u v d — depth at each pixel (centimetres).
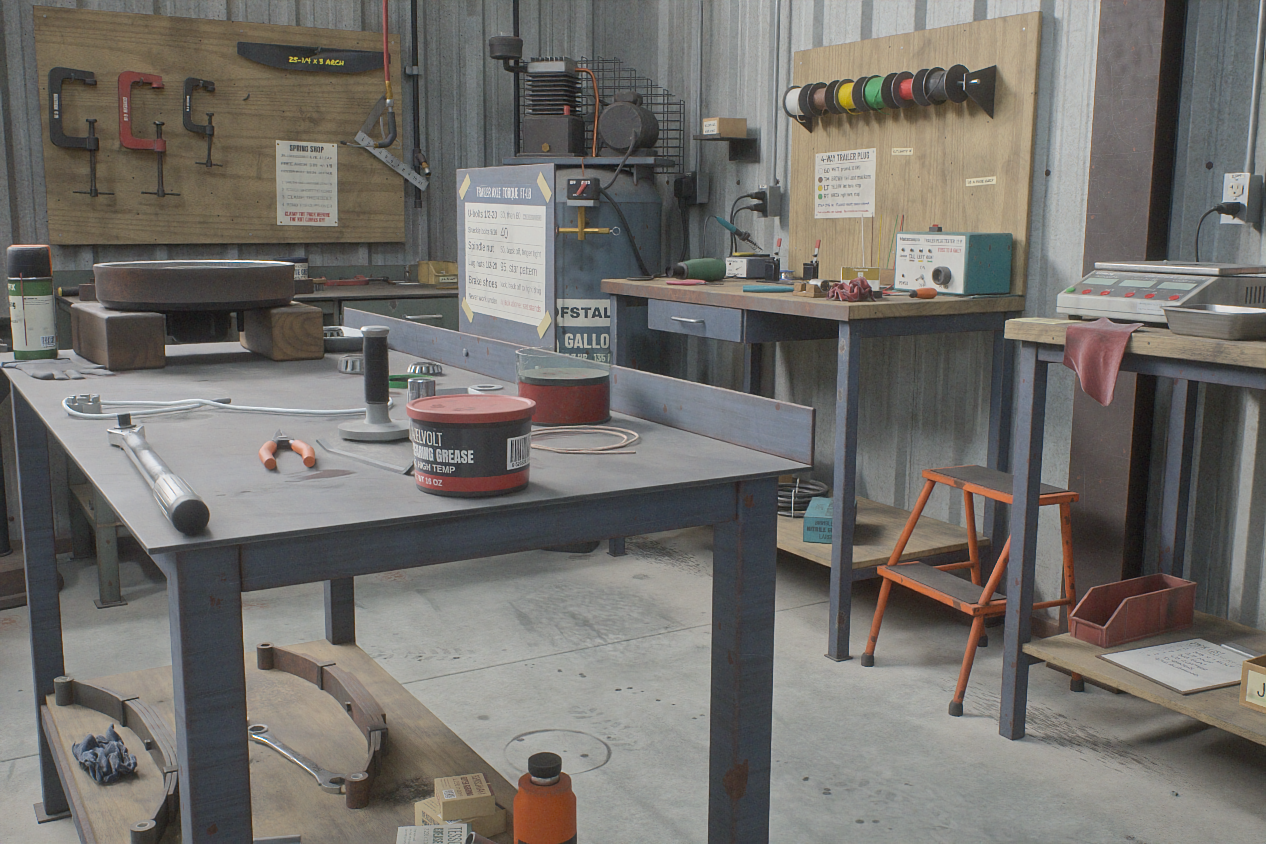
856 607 360.3
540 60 431.8
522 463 116.2
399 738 211.4
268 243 433.3
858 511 370.2
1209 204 286.1
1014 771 255.2
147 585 377.1
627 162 423.0
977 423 352.6
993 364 334.2
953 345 354.6
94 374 194.5
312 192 432.4
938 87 331.4
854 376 305.8
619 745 266.4
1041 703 290.6
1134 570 308.7
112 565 356.1
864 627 343.0
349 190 438.9
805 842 225.9
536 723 277.5
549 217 175.1
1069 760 260.4
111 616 348.3
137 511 107.8
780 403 132.3
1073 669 255.1
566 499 114.5
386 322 233.7
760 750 134.3
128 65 396.9
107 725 215.9
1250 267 244.4
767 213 414.4
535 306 180.9
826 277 396.3
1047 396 330.8
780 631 339.3
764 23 416.2
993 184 334.3
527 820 152.1
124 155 400.2
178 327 215.2
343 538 107.3
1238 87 277.8
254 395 175.0
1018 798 243.4
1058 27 318.0
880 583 383.8
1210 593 293.9
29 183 392.8
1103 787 248.3
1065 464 327.6
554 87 433.1
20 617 347.0
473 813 176.6
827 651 324.1
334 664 232.9
